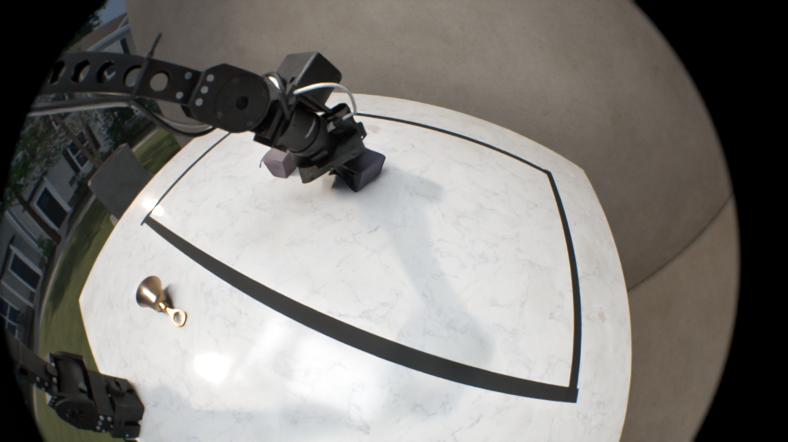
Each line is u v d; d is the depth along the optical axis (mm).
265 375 224
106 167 1006
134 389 175
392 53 629
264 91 142
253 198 372
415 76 694
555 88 434
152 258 309
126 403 131
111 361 186
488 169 417
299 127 204
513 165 436
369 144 453
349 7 459
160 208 386
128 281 280
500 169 422
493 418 191
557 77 390
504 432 178
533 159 466
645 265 630
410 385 221
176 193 409
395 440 188
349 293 279
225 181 409
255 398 208
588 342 220
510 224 337
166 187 432
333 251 310
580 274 284
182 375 209
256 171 417
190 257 308
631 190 475
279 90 157
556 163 476
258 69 826
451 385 218
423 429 193
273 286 283
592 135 470
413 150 441
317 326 257
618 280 271
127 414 123
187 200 389
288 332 252
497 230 330
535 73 437
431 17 427
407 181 385
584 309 250
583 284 273
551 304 260
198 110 106
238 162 445
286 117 178
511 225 336
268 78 165
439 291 278
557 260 300
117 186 1268
